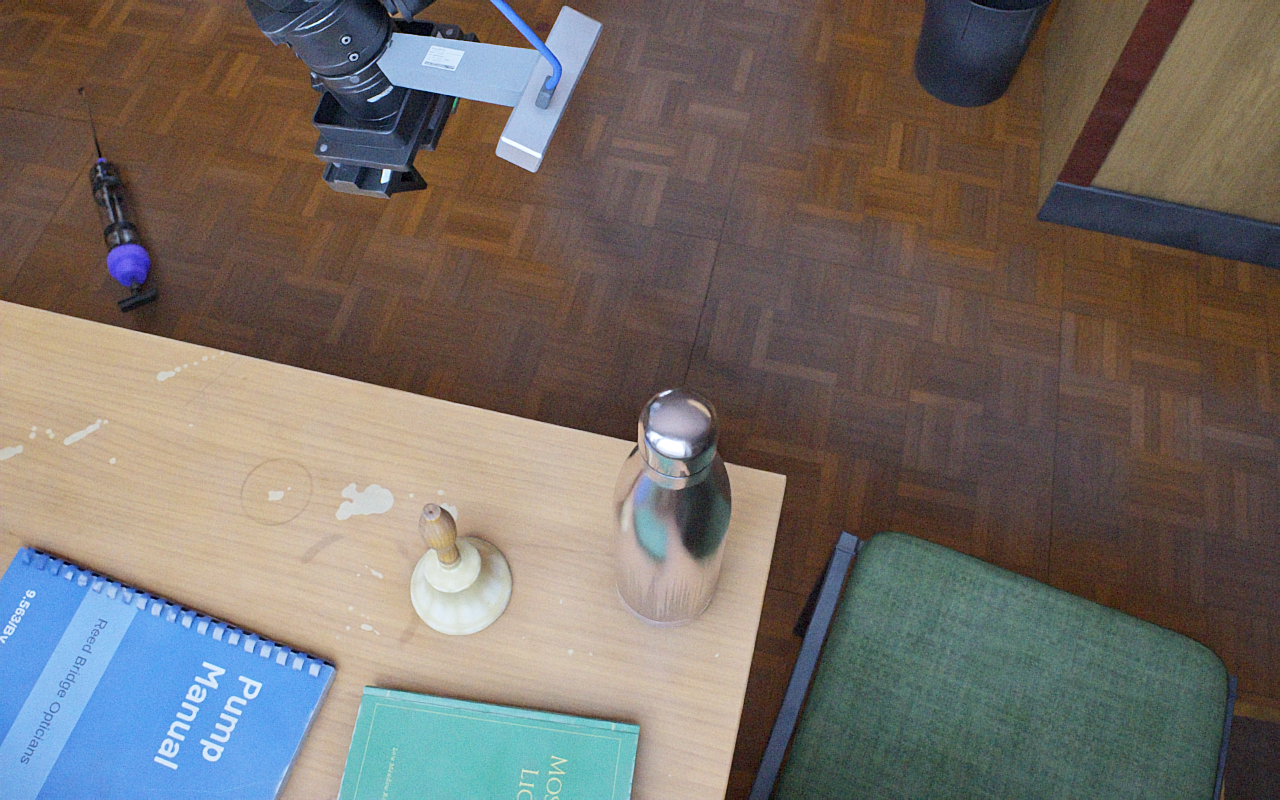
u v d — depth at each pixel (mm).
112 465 902
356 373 1791
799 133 2059
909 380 1787
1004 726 1068
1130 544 1641
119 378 945
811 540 1646
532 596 847
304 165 2018
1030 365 1802
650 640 830
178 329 1834
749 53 2167
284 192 1985
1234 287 1885
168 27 2211
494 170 2011
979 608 1127
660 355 1810
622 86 2119
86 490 890
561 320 1844
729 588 851
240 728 782
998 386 1782
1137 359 1809
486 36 2190
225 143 2046
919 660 1099
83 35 2202
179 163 2022
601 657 823
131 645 813
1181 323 1846
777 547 1640
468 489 893
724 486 656
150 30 2207
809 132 2060
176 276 1890
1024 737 1063
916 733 1063
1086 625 1115
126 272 1824
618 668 819
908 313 1854
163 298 1866
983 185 1997
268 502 886
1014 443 1729
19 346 962
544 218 1954
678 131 2060
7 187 1995
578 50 578
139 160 2026
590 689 811
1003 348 1819
